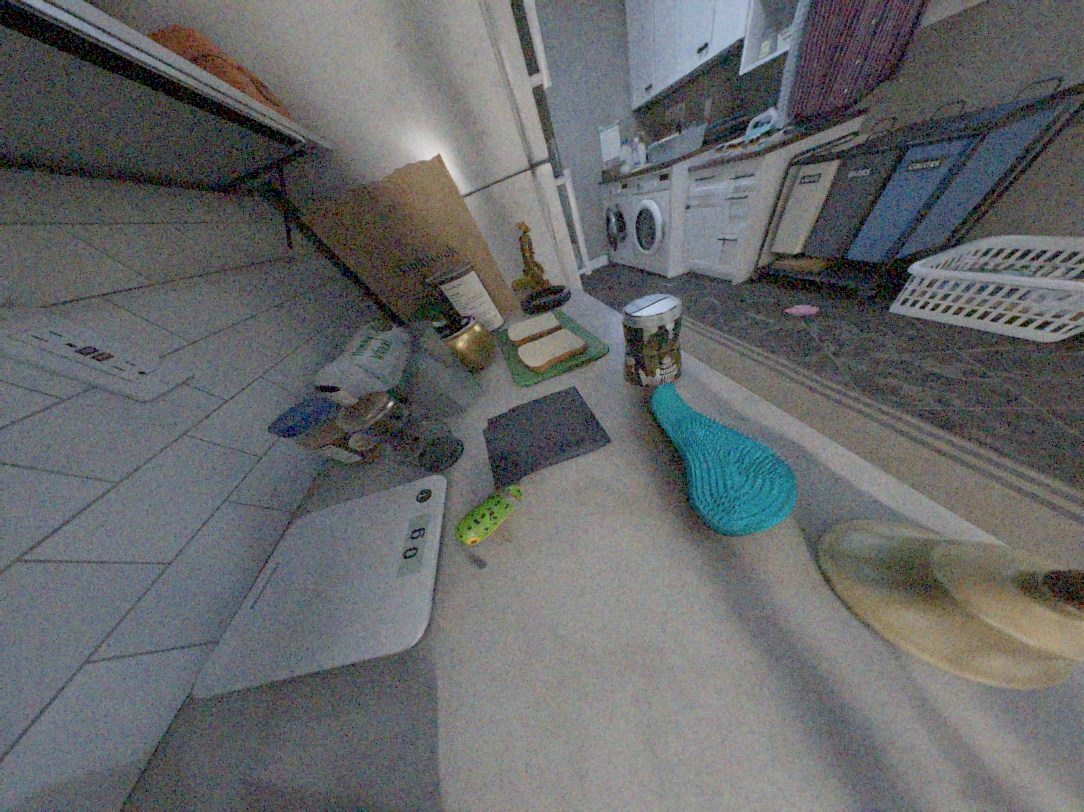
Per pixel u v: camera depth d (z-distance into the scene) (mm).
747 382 1285
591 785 119
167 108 275
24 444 194
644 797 113
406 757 143
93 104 240
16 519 178
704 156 1832
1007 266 1204
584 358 376
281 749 162
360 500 288
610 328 438
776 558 157
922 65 1160
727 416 241
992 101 1060
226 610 242
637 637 150
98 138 277
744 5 1374
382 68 501
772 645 133
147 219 343
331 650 181
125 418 244
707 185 1820
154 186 372
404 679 169
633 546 185
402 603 190
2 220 235
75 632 178
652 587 165
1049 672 101
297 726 168
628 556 182
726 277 2141
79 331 241
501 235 767
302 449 380
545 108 2366
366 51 483
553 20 1965
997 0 964
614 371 345
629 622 156
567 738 131
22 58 188
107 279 279
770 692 122
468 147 611
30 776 148
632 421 272
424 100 543
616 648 150
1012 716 101
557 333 439
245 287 425
